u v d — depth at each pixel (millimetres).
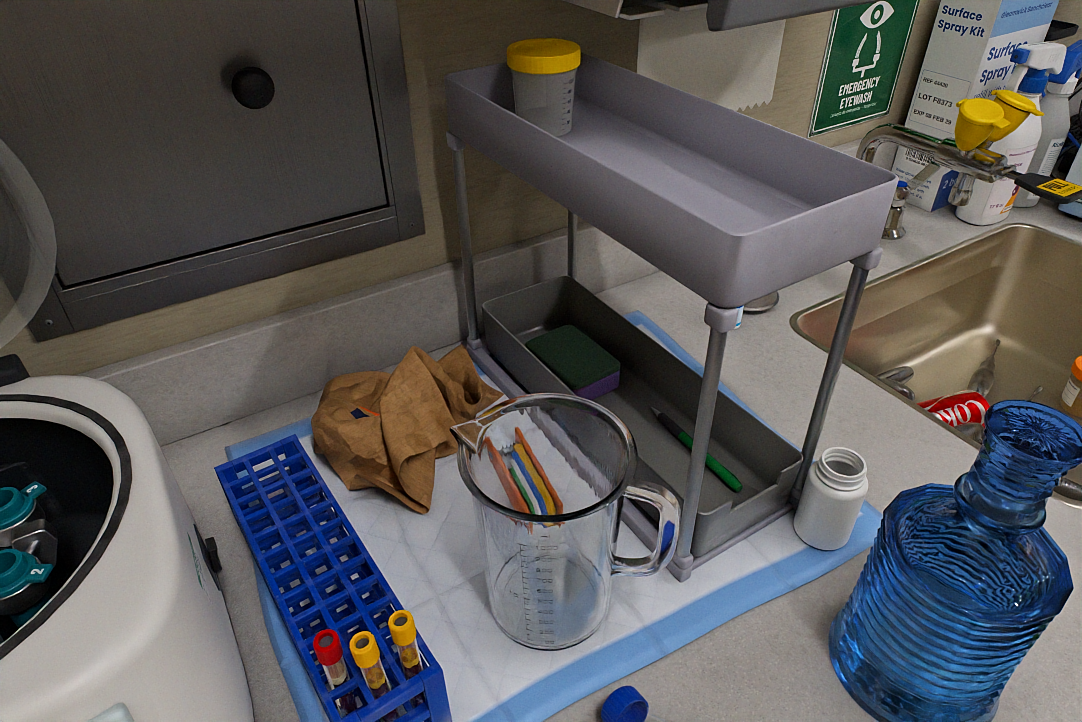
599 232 908
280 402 790
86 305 650
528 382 772
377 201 747
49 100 558
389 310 803
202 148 633
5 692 350
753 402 785
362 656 435
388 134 716
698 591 595
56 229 606
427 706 487
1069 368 1111
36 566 442
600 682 535
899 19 1025
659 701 525
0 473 567
